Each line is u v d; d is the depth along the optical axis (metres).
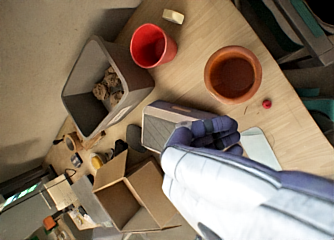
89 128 0.528
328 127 0.623
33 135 0.772
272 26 0.486
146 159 0.549
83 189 0.857
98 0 0.370
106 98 0.572
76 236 1.782
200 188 0.065
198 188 0.066
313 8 0.715
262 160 0.391
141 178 0.466
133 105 0.501
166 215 0.461
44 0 0.307
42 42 0.377
